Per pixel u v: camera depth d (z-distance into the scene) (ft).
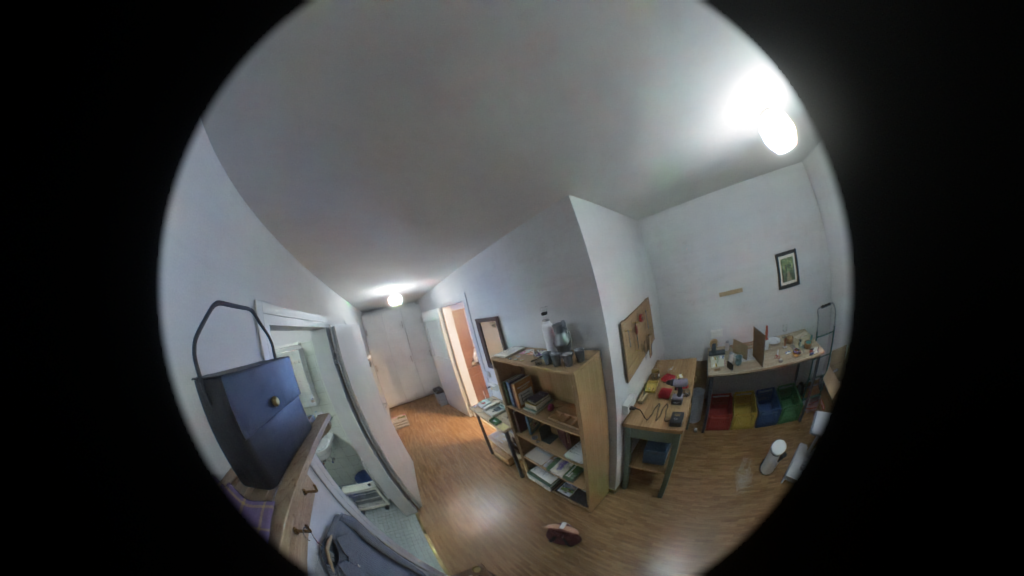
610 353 3.254
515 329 5.461
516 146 1.869
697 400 3.927
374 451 3.485
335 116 0.733
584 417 2.849
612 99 1.178
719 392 3.918
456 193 2.573
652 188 3.482
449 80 0.876
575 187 3.151
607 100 1.201
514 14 0.386
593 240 3.592
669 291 5.817
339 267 3.599
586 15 0.333
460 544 2.064
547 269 4.201
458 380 10.020
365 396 4.468
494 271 5.804
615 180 3.019
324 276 3.696
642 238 6.302
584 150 2.080
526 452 4.838
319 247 2.418
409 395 12.898
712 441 2.580
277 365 0.683
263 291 1.175
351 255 3.293
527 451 4.866
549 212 3.867
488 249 5.867
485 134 1.587
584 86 1.054
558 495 3.634
